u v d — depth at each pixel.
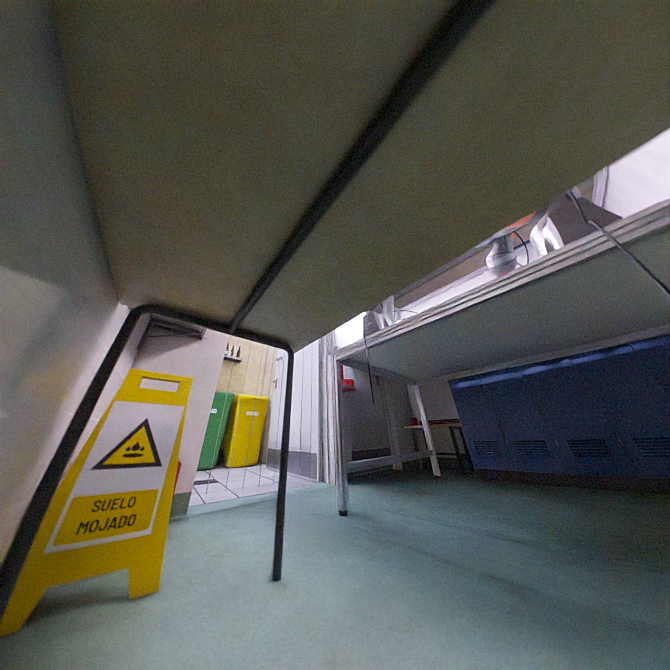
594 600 0.388
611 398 1.154
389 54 0.193
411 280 0.496
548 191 0.308
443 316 0.827
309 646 0.332
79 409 0.397
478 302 0.739
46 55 0.174
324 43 0.186
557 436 1.286
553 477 1.267
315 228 0.368
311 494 1.259
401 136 0.251
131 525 0.483
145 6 0.163
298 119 0.236
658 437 0.993
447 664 0.295
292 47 0.188
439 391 2.397
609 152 0.259
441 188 0.307
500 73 0.202
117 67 0.194
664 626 0.309
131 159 0.266
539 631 0.336
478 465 1.570
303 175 0.291
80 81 0.200
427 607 0.409
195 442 1.037
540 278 0.622
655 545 0.546
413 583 0.482
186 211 0.334
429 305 2.238
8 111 0.164
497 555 0.577
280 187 0.305
